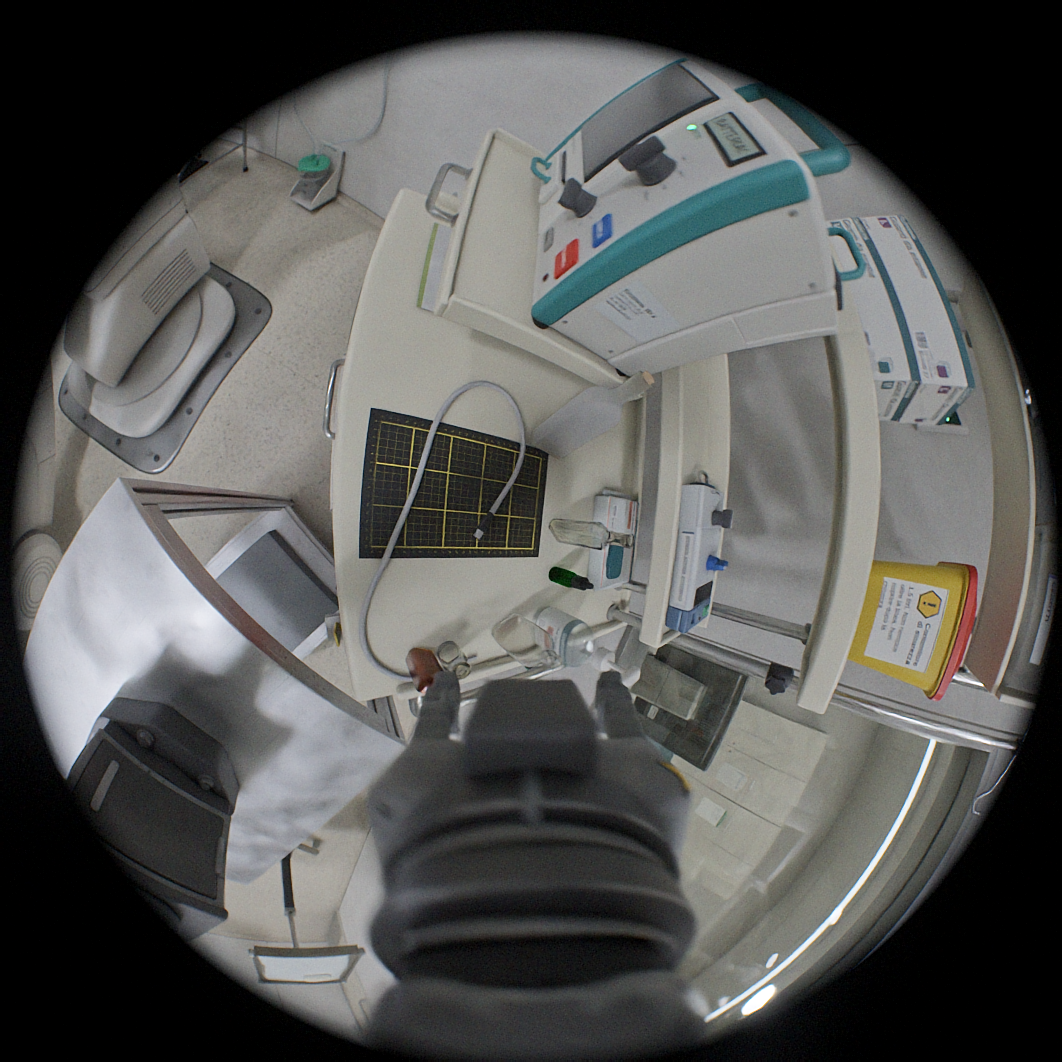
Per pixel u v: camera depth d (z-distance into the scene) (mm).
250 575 658
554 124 279
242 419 697
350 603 281
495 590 403
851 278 81
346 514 266
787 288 109
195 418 567
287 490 865
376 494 280
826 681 178
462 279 176
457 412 323
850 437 157
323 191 462
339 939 726
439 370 297
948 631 92
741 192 55
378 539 289
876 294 94
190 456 588
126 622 117
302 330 747
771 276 105
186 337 400
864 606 173
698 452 371
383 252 213
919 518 281
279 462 826
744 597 547
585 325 217
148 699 128
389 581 306
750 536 591
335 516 261
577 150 123
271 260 542
